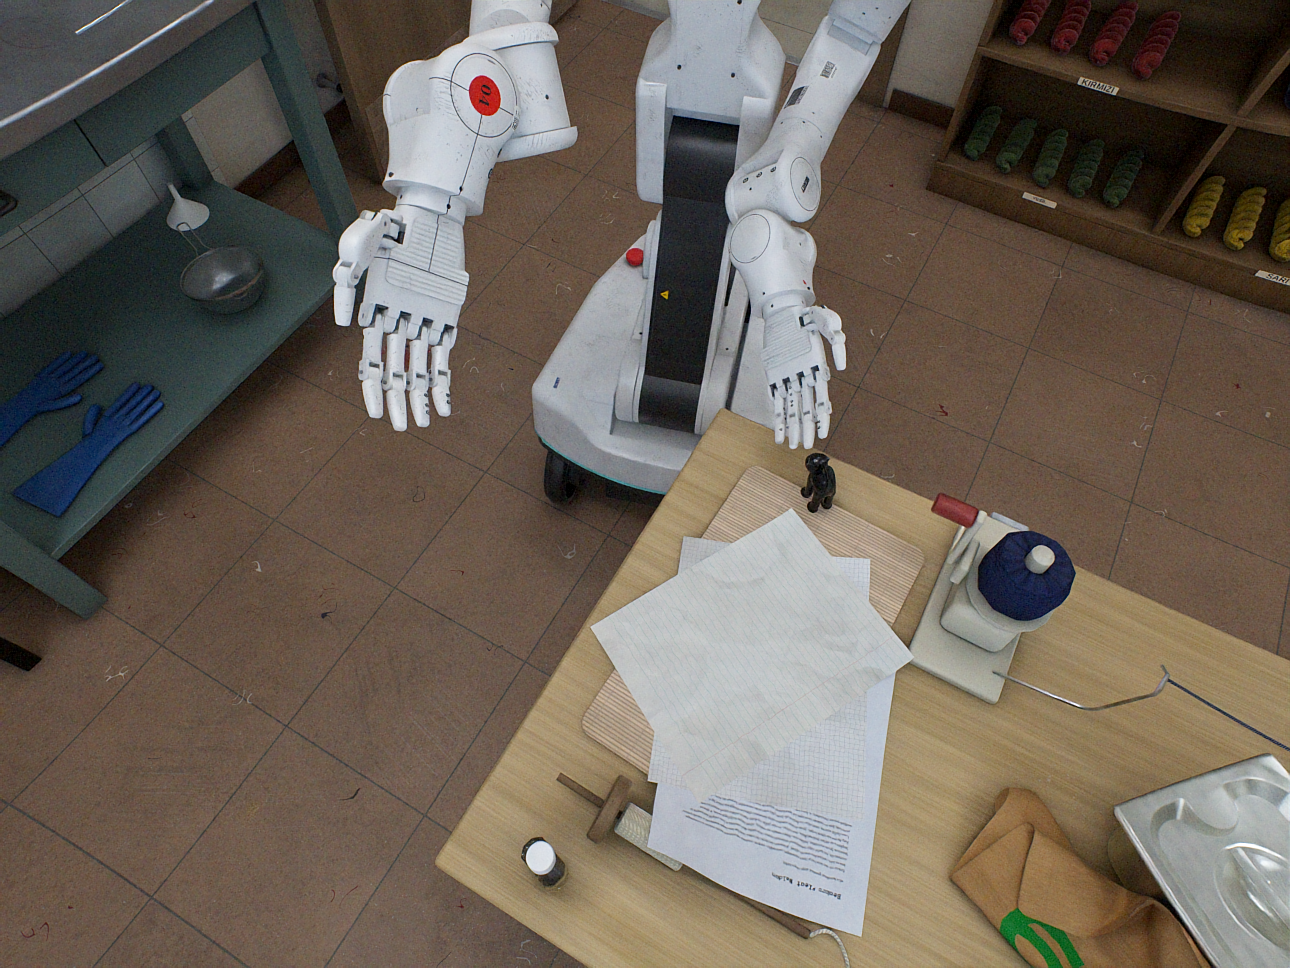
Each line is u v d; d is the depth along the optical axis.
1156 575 1.841
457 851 0.817
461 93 0.640
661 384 1.527
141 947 1.455
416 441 1.998
